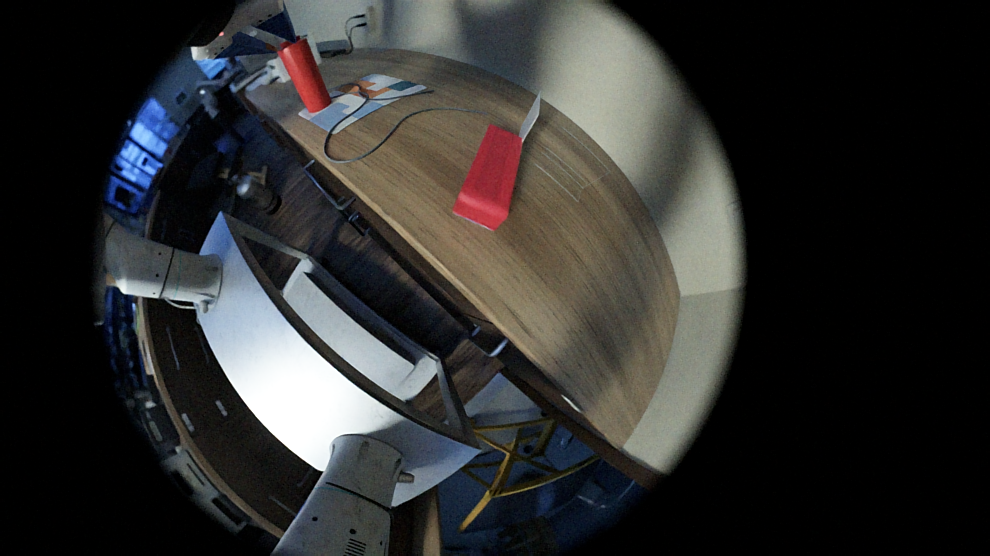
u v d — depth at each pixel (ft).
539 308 0.528
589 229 0.588
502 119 0.723
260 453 0.780
